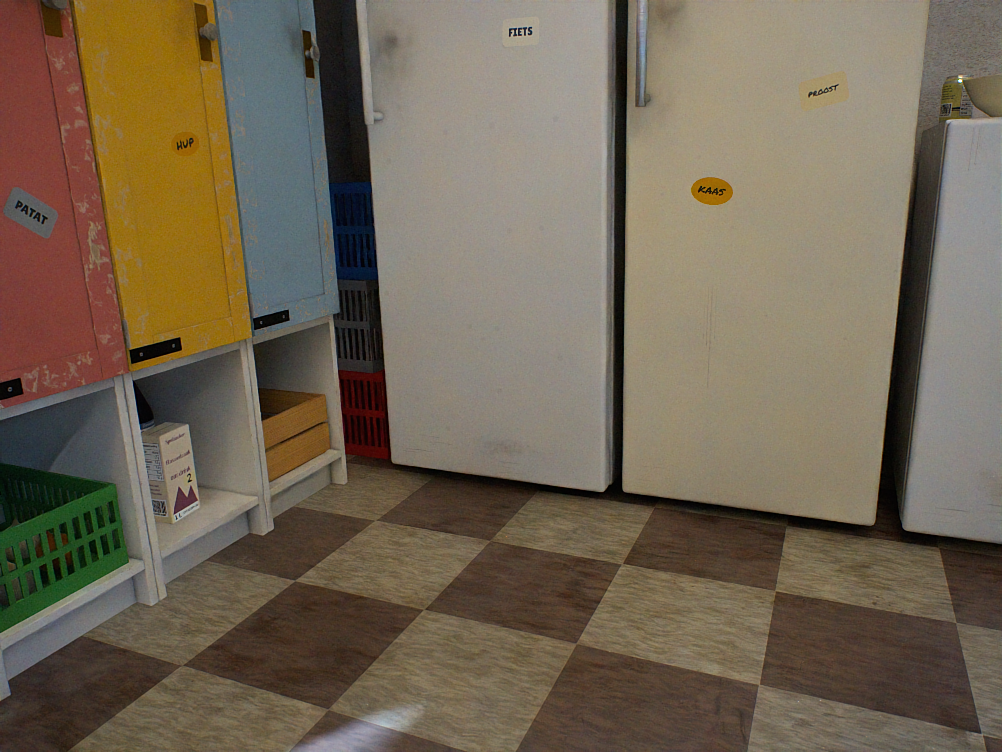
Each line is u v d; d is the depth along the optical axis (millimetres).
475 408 1916
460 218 1802
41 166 1188
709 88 1532
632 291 1699
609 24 1578
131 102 1327
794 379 1606
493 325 1837
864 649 1277
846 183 1476
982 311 1437
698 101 1546
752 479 1696
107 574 1405
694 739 1087
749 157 1534
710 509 1823
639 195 1640
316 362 1976
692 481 1753
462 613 1420
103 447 1419
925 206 1672
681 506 1844
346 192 2052
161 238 1408
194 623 1416
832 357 1565
